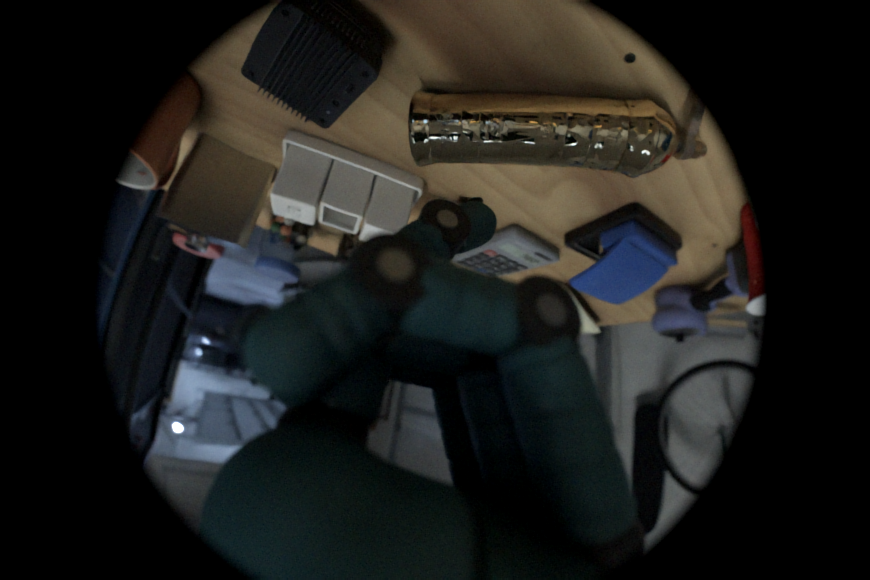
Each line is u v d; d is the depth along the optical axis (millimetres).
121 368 765
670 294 454
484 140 195
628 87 181
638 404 1725
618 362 1906
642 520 1386
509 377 60
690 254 364
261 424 4969
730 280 314
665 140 168
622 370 1869
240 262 3486
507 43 172
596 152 184
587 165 197
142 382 1119
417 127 196
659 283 465
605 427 52
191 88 210
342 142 282
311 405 69
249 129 275
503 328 58
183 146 304
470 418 77
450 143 201
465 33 170
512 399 60
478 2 150
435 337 59
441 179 316
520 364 58
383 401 4122
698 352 1538
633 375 1804
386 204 298
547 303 61
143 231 653
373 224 288
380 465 51
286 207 273
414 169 307
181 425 6038
